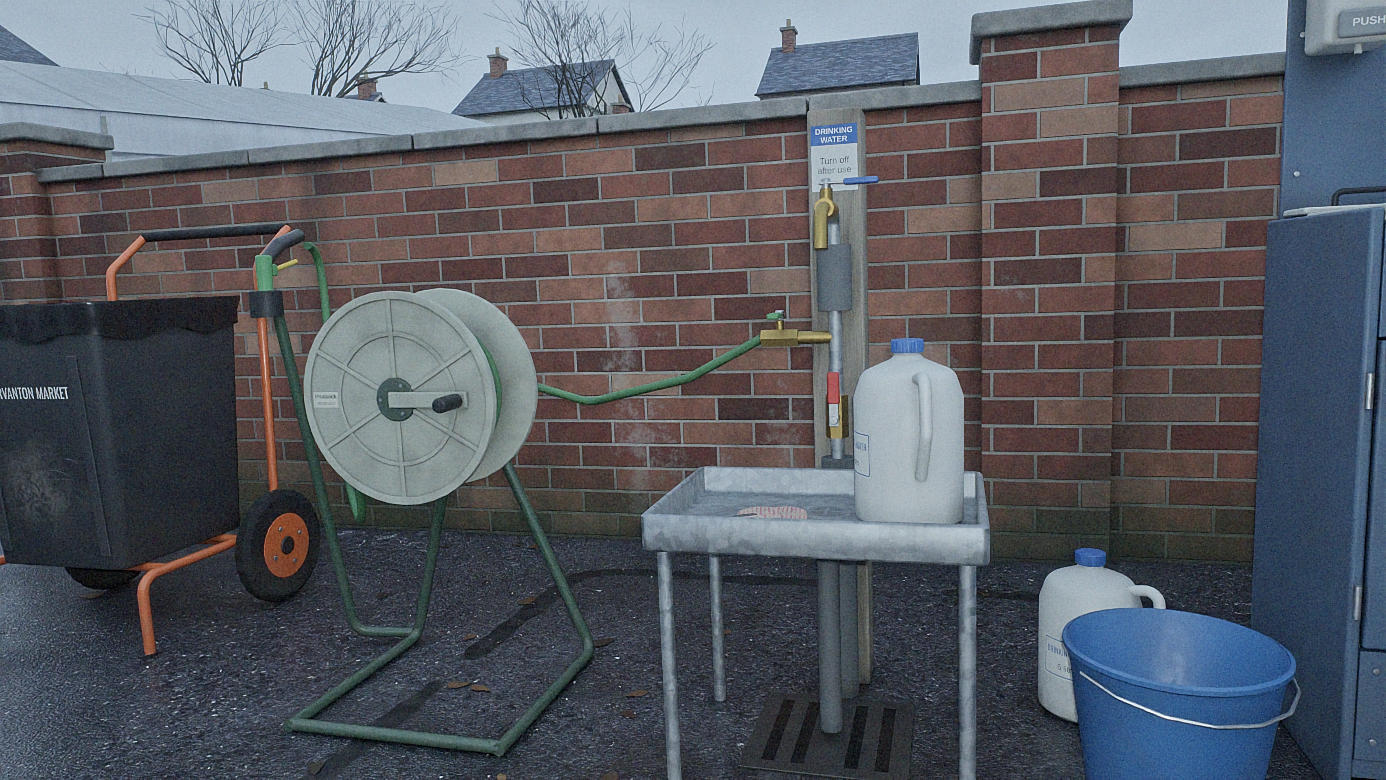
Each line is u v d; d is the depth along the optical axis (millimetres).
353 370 1708
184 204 3180
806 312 2643
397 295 1656
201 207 3163
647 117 2658
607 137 2732
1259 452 1720
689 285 2727
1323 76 1609
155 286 3263
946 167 2484
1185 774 1241
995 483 2511
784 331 1723
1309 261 1476
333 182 3007
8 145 3284
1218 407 2385
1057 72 2327
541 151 2795
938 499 1422
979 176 2465
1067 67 2319
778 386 2696
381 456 1718
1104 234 2350
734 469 1734
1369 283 1272
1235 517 2410
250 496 3279
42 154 3325
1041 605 1677
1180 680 1460
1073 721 1634
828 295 1672
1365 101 1597
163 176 3188
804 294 2637
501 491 2998
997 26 2326
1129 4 2240
